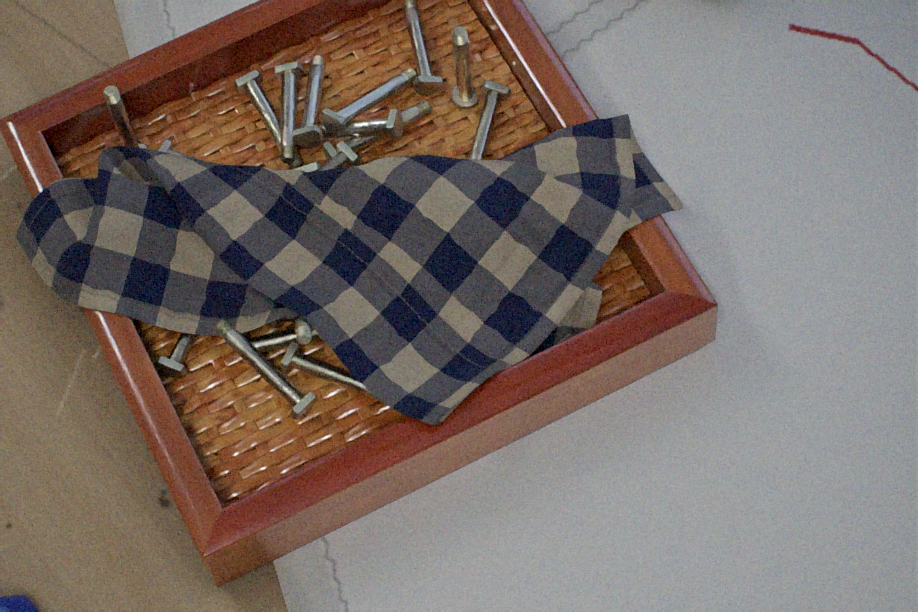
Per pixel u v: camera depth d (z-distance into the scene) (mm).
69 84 1192
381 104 1152
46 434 1095
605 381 1067
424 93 1148
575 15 1188
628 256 1100
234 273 1099
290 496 1024
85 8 1215
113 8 1214
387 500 1060
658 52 1173
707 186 1133
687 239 1120
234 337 1069
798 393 1076
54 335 1121
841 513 1045
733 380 1082
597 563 1043
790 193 1128
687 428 1072
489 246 1068
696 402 1078
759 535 1043
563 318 1075
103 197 1083
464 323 1069
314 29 1172
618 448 1069
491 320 1069
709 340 1087
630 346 1050
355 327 1060
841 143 1140
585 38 1181
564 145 1090
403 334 1065
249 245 1084
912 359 1080
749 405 1075
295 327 1054
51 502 1078
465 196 1069
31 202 1111
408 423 1038
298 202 1087
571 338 1053
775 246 1114
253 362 1067
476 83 1155
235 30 1149
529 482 1064
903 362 1079
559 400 1059
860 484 1051
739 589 1031
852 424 1066
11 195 1162
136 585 1054
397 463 1031
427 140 1141
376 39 1173
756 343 1090
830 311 1095
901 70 1158
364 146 1132
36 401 1104
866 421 1066
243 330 1076
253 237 1087
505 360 1053
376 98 1135
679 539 1045
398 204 1067
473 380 1045
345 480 1027
